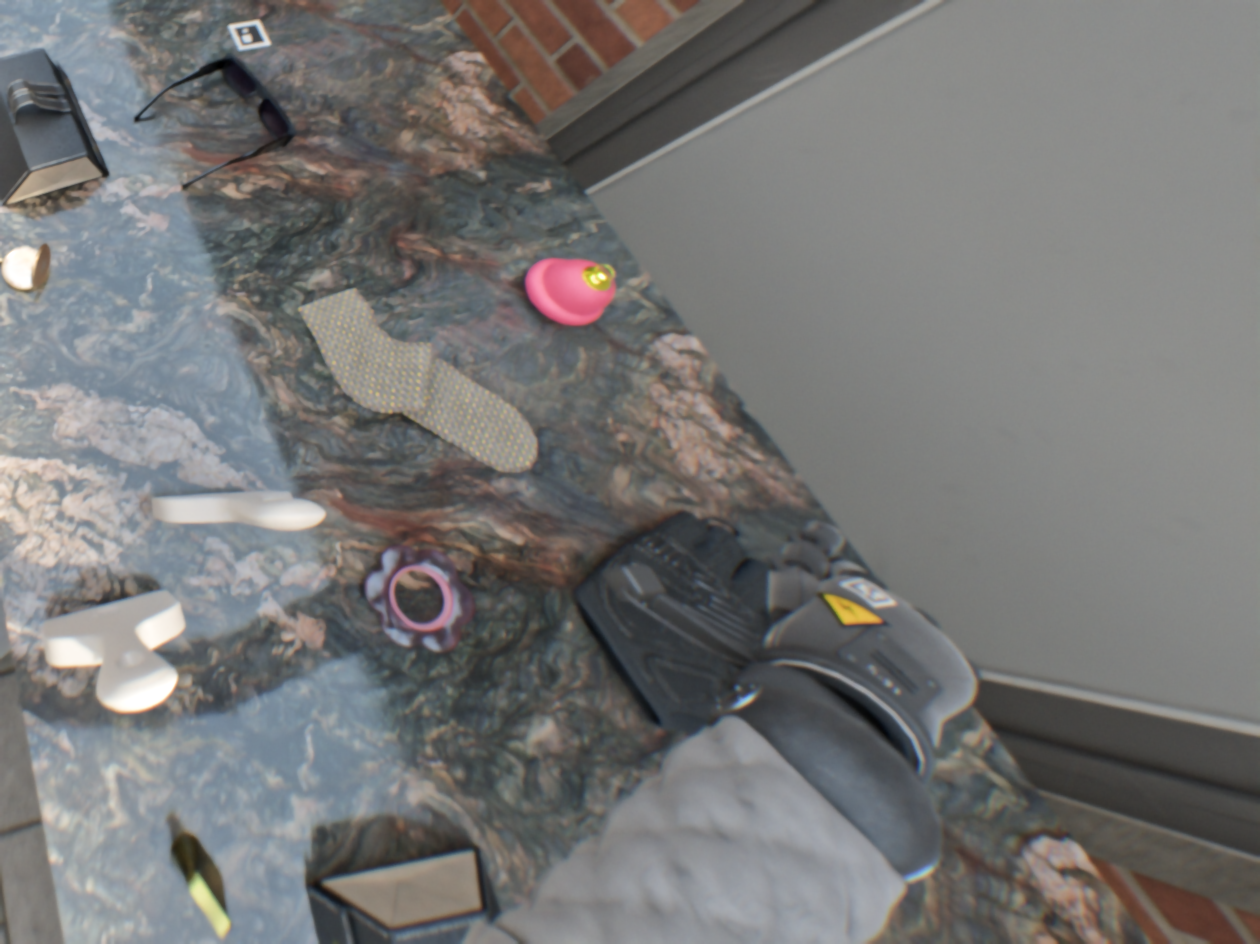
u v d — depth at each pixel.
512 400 0.597
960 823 0.456
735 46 0.893
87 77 0.782
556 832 0.452
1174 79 0.592
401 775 0.466
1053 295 0.687
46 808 0.456
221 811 0.456
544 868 0.443
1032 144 0.680
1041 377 0.708
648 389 0.603
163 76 0.783
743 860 0.250
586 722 0.482
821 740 0.282
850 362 0.869
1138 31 0.605
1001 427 0.745
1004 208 0.708
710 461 0.573
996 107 0.698
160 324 0.630
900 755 0.301
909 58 0.755
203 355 0.616
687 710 0.474
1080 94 0.644
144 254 0.667
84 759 0.469
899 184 0.785
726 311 1.007
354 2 0.847
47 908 0.940
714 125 0.960
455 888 0.413
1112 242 0.644
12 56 0.713
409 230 0.683
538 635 0.508
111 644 0.379
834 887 0.245
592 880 0.258
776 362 0.955
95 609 0.490
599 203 1.180
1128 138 0.622
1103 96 0.631
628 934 0.236
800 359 0.924
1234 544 0.612
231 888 0.437
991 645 0.792
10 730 1.040
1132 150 0.621
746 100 0.913
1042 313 0.697
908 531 0.847
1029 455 0.728
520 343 0.624
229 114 0.756
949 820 0.457
